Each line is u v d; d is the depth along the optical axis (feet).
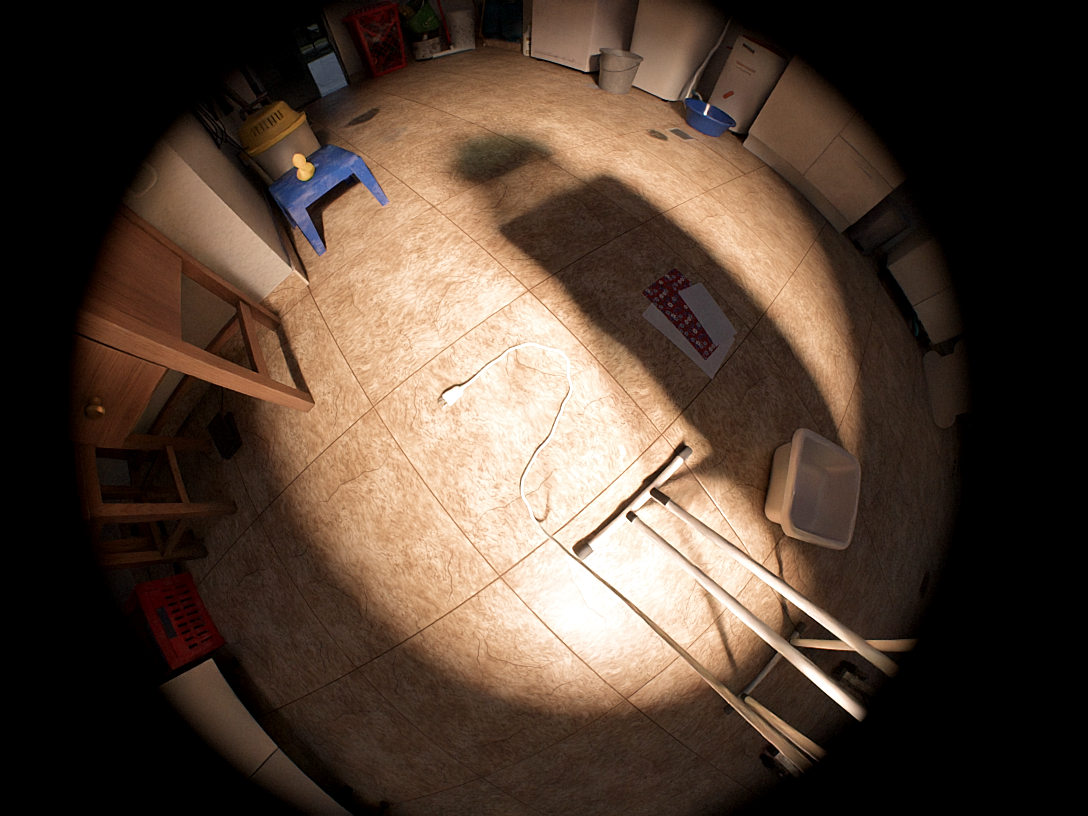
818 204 2.897
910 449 2.027
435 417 2.114
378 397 2.146
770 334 2.311
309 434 2.079
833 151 1.927
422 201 2.630
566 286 2.360
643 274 2.408
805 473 1.996
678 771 1.345
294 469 2.014
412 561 1.888
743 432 2.095
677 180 2.803
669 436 2.089
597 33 2.754
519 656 1.733
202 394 2.138
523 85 3.517
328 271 2.437
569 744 1.513
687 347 2.247
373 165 2.863
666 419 2.117
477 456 2.056
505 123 3.064
